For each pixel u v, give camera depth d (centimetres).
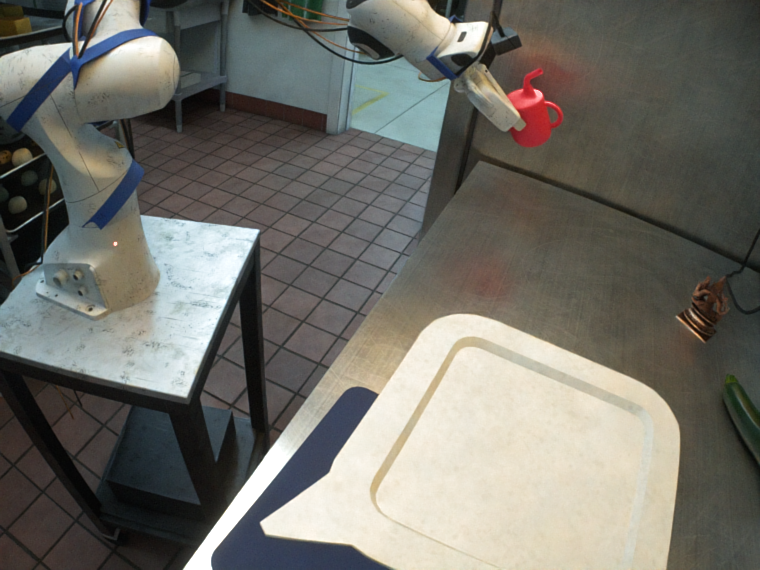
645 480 26.0
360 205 256.5
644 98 82.2
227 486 109.5
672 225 93.3
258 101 331.5
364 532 22.3
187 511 98.1
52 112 49.2
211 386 157.8
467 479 25.9
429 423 28.6
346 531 22.2
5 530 104.5
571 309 68.0
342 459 25.4
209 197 245.5
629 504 25.2
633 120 85.7
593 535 23.6
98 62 48.5
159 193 243.5
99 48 48.3
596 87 85.4
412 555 21.6
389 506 24.2
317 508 23.0
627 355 62.1
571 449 28.1
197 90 299.4
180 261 79.7
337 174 279.7
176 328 68.3
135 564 107.0
